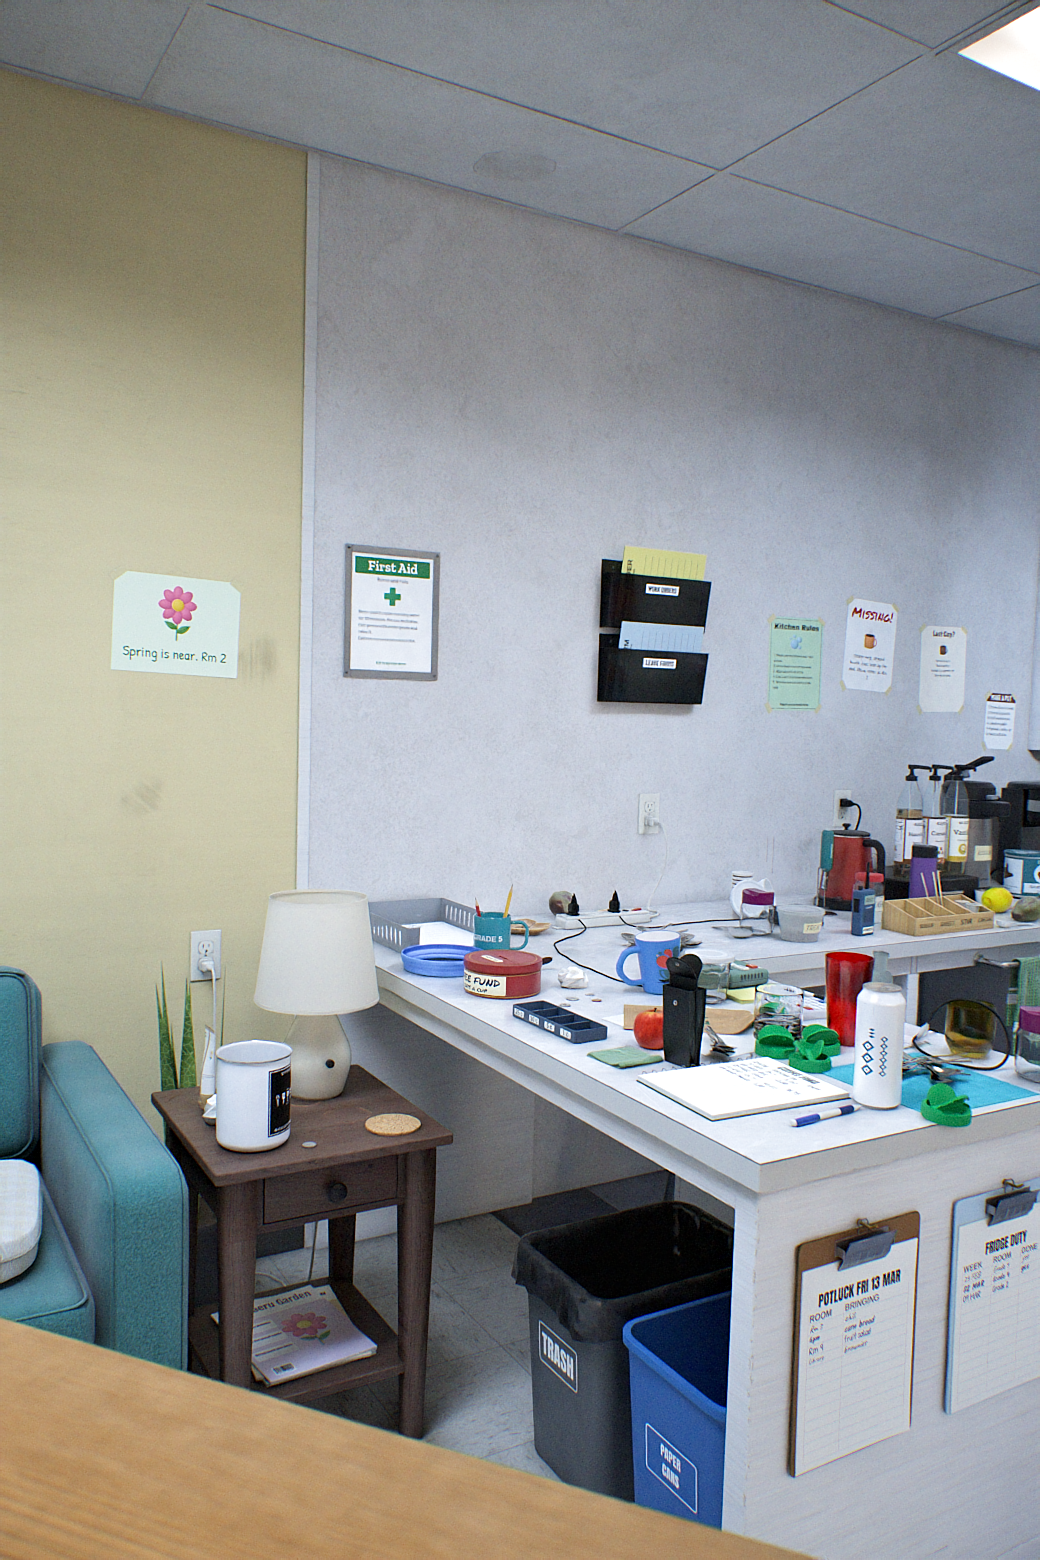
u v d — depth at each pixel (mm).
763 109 2453
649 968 2301
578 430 3115
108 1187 1843
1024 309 3613
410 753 2942
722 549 3388
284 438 2720
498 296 2967
